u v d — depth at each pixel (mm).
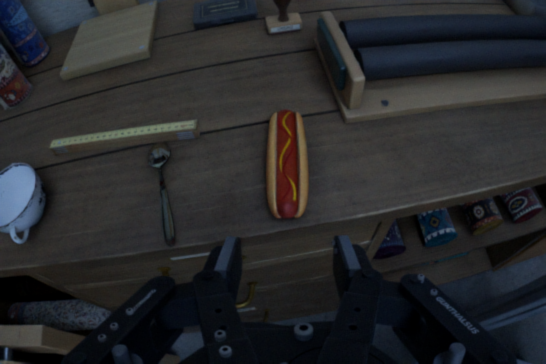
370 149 418
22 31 535
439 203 382
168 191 409
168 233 375
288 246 450
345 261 144
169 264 446
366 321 96
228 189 403
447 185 382
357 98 415
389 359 87
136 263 428
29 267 368
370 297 107
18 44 547
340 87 423
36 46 577
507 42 411
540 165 384
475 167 392
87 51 561
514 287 1046
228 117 464
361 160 410
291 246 452
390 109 432
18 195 405
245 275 535
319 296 770
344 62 407
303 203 356
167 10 641
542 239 812
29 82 571
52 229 392
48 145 472
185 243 371
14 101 525
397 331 126
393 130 431
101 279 469
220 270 140
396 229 678
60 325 934
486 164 393
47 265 369
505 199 717
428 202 375
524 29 448
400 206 374
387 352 994
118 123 479
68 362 82
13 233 338
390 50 407
